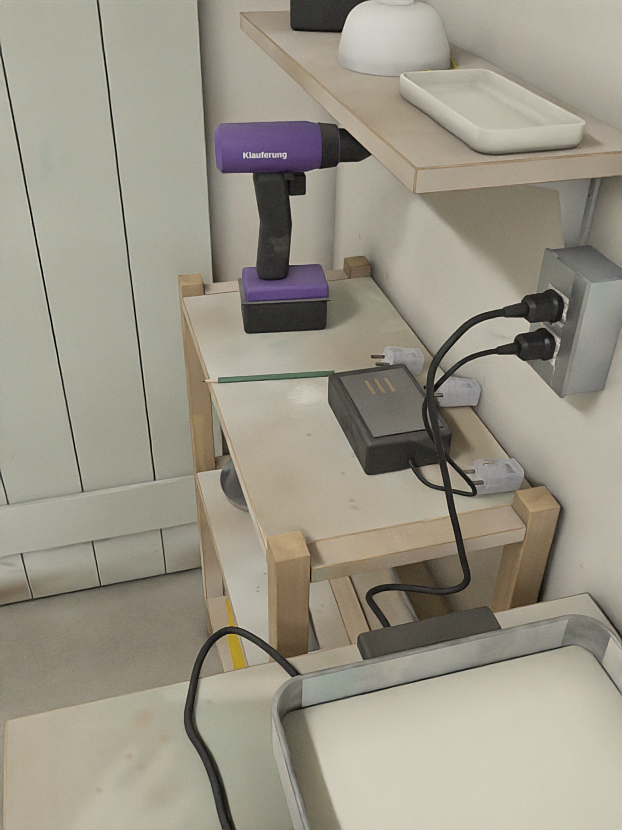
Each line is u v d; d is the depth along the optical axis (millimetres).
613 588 791
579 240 754
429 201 1074
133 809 628
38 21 1155
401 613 1189
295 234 1483
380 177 1234
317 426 981
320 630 1161
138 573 1799
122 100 1244
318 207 1466
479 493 881
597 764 620
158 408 1572
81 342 1451
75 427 1546
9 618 1729
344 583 1223
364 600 1208
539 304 714
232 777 650
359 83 792
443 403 1005
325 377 1068
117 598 1778
